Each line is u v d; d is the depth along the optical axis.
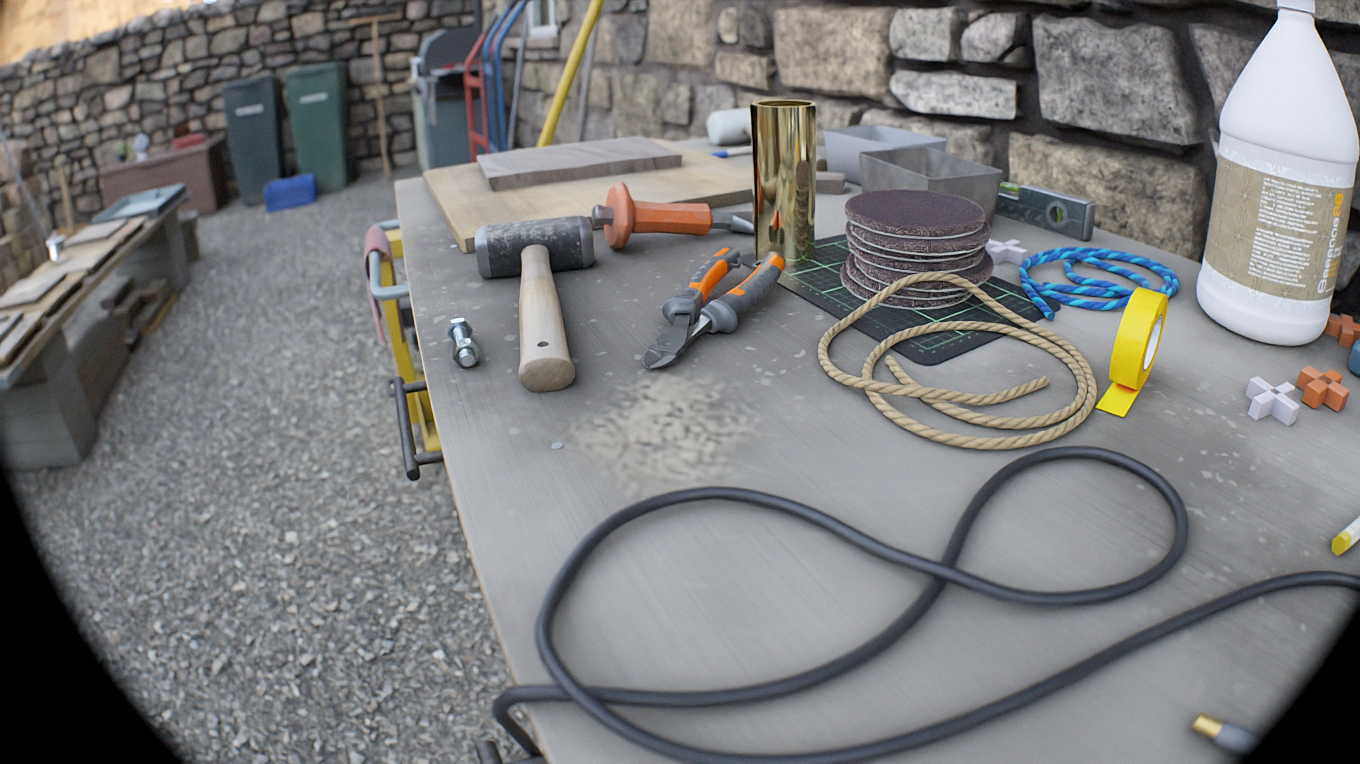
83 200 3.953
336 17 4.839
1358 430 0.278
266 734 0.703
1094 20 0.805
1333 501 0.230
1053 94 0.863
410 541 1.285
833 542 0.294
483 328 0.532
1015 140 0.954
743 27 1.581
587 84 2.285
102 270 1.715
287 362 2.071
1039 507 0.299
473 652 1.013
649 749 0.177
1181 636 0.193
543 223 0.650
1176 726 0.150
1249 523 0.243
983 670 0.207
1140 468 0.303
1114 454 0.318
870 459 0.357
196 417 1.652
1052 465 0.330
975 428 0.376
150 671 0.723
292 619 0.992
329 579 1.134
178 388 1.810
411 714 0.845
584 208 0.807
